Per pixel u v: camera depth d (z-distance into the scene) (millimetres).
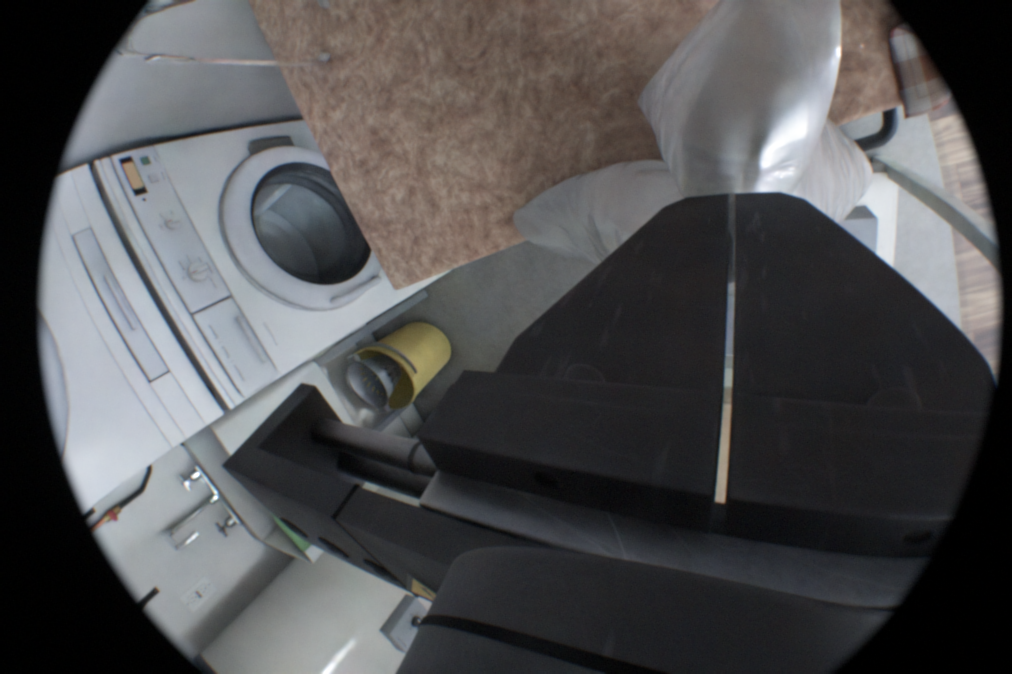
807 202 86
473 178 278
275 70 891
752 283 69
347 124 307
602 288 80
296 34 291
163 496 1168
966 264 800
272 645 956
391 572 60
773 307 63
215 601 1194
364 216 341
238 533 1319
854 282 62
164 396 753
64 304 631
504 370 68
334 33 276
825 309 59
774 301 64
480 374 59
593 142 232
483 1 223
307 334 1028
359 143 310
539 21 215
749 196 95
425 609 1180
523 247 1344
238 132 977
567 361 66
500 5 220
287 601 1070
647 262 83
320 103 310
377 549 53
